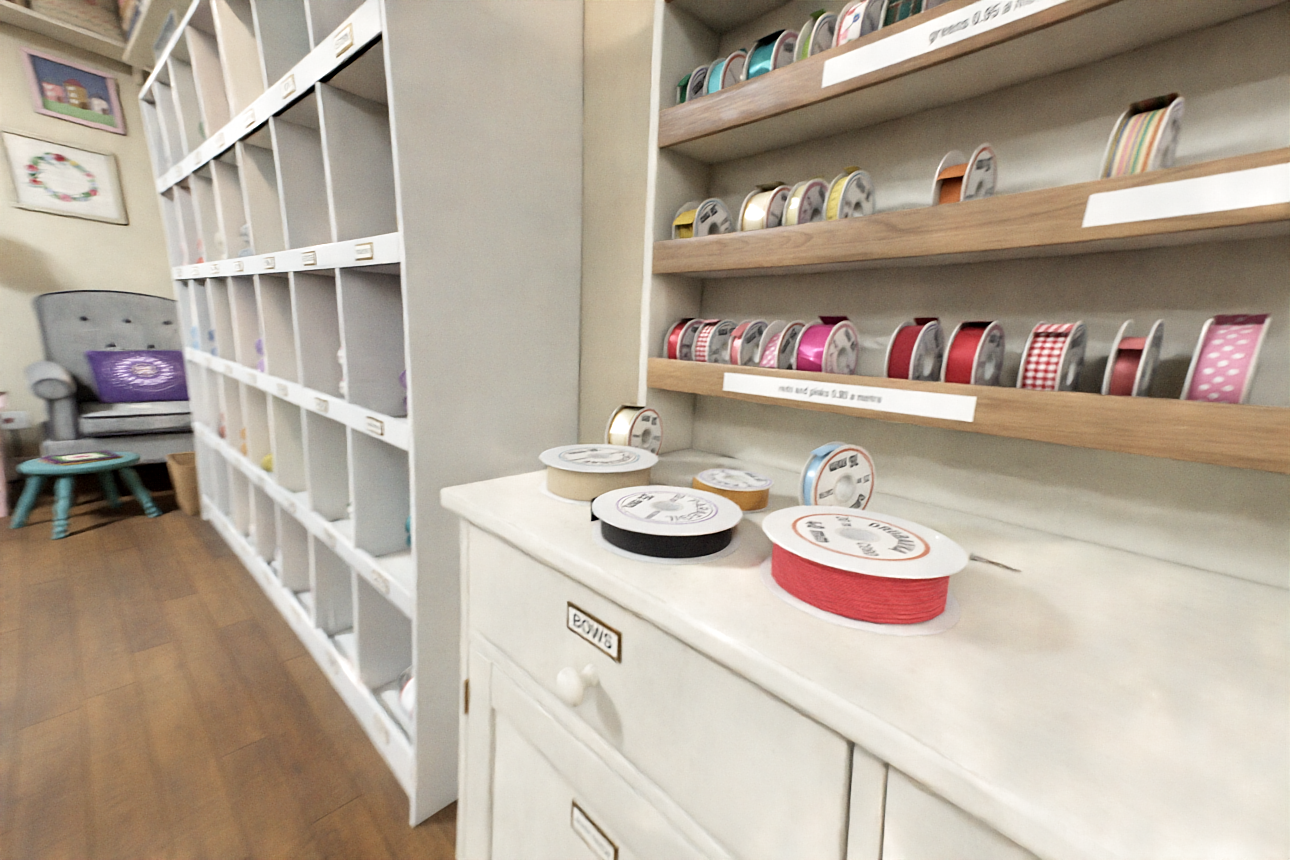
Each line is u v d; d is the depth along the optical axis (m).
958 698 0.335
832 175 0.759
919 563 0.410
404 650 1.360
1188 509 0.561
